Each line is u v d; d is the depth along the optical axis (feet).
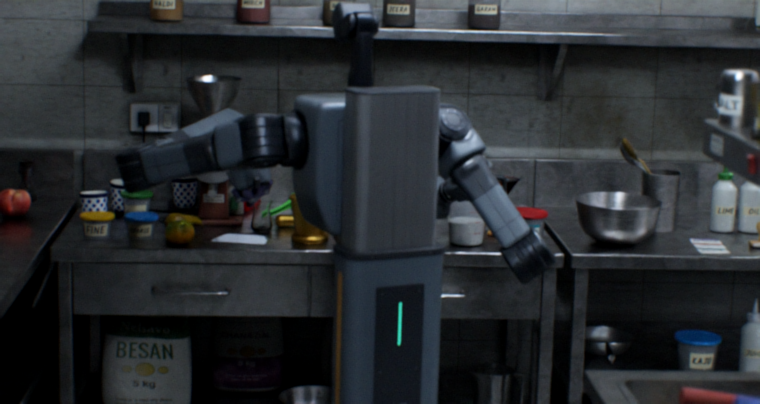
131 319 13.846
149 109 14.947
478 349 15.837
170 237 13.165
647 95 15.431
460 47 15.199
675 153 15.572
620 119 15.460
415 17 15.062
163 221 14.138
